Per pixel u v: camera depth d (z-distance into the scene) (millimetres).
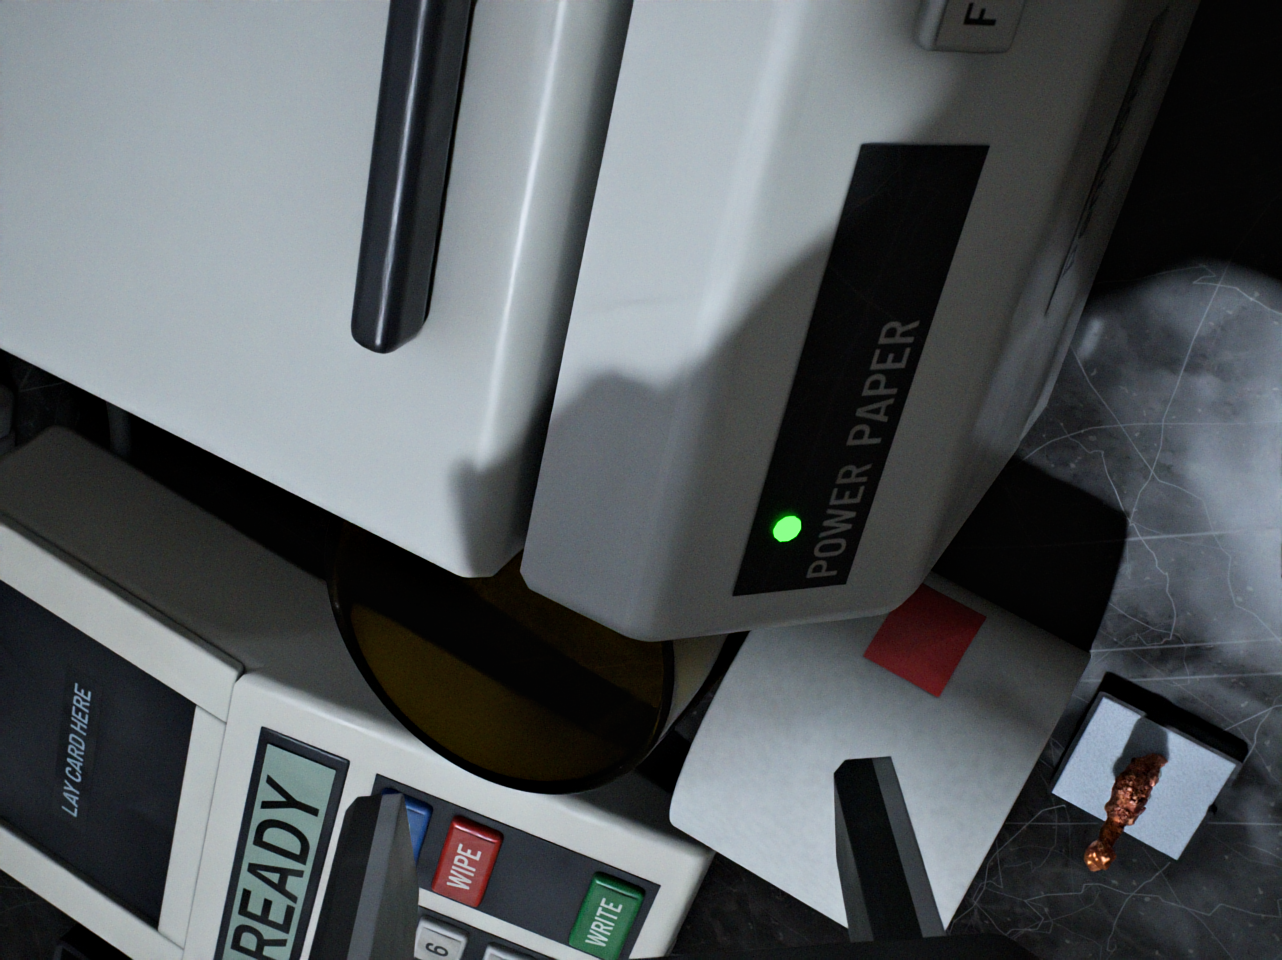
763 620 285
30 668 483
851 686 345
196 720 455
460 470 274
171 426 299
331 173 261
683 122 235
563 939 463
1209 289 340
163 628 444
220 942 500
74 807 504
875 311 254
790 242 241
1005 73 238
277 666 443
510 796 438
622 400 259
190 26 261
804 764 345
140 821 493
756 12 224
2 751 509
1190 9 302
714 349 249
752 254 241
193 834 479
